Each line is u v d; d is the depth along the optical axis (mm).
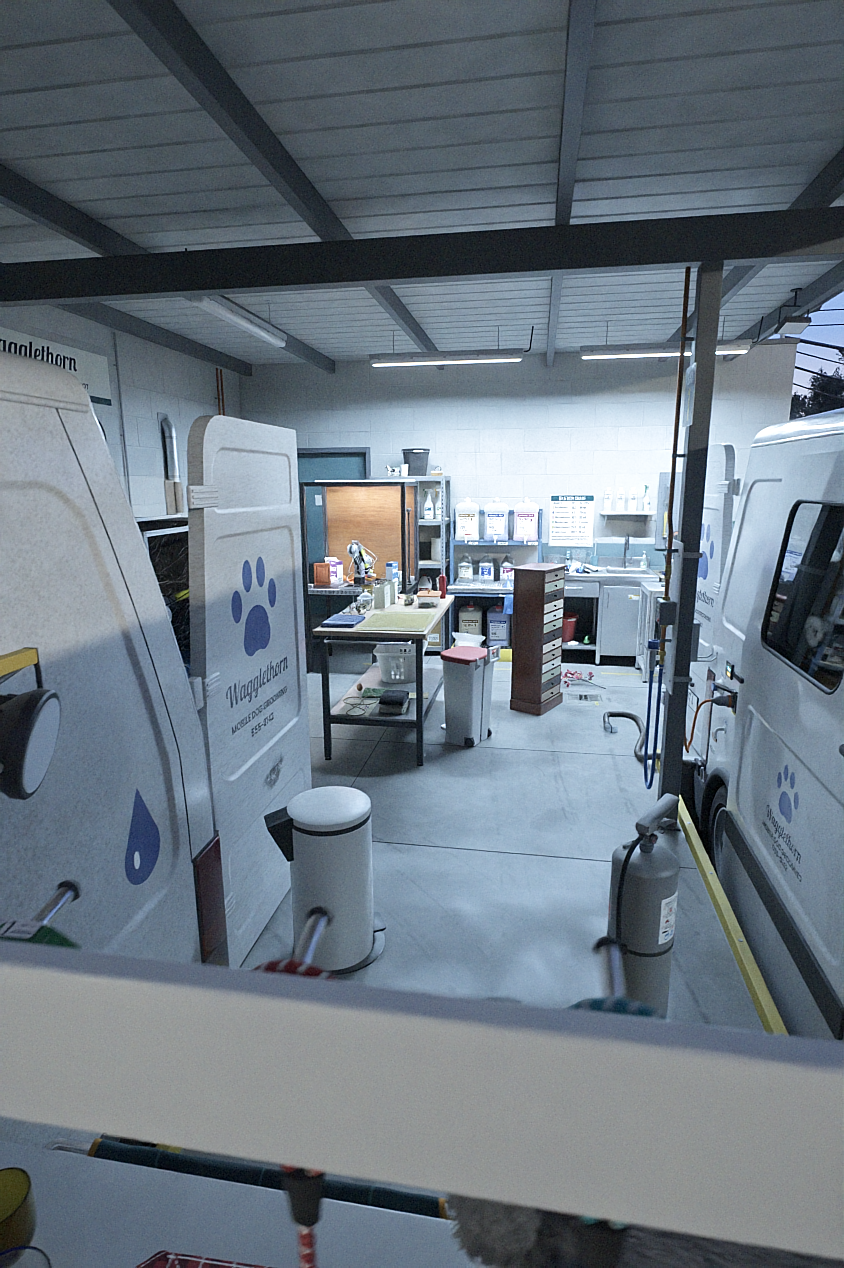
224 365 6424
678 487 6559
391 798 3802
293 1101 332
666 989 2116
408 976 2432
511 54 1959
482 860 3174
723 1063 288
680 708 3305
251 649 2499
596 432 6600
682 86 2124
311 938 412
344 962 2446
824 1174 291
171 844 1909
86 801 1543
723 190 2892
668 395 6424
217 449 2172
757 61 2000
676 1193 306
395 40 1903
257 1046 329
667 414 6458
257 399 7095
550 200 2994
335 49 1941
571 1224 559
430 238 3037
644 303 4722
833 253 2791
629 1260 537
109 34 1866
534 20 1815
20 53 1940
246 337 5740
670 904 2035
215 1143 347
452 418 6802
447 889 2950
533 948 2574
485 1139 318
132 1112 352
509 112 2269
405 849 3273
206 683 2129
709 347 2946
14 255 3667
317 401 6993
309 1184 408
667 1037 297
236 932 2437
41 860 1400
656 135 2424
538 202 3014
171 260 3252
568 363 6510
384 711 4293
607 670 6341
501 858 3190
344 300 4594
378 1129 327
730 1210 303
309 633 6281
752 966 2386
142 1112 351
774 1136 291
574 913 2780
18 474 1413
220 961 2197
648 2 1750
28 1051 355
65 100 2179
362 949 2485
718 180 2792
